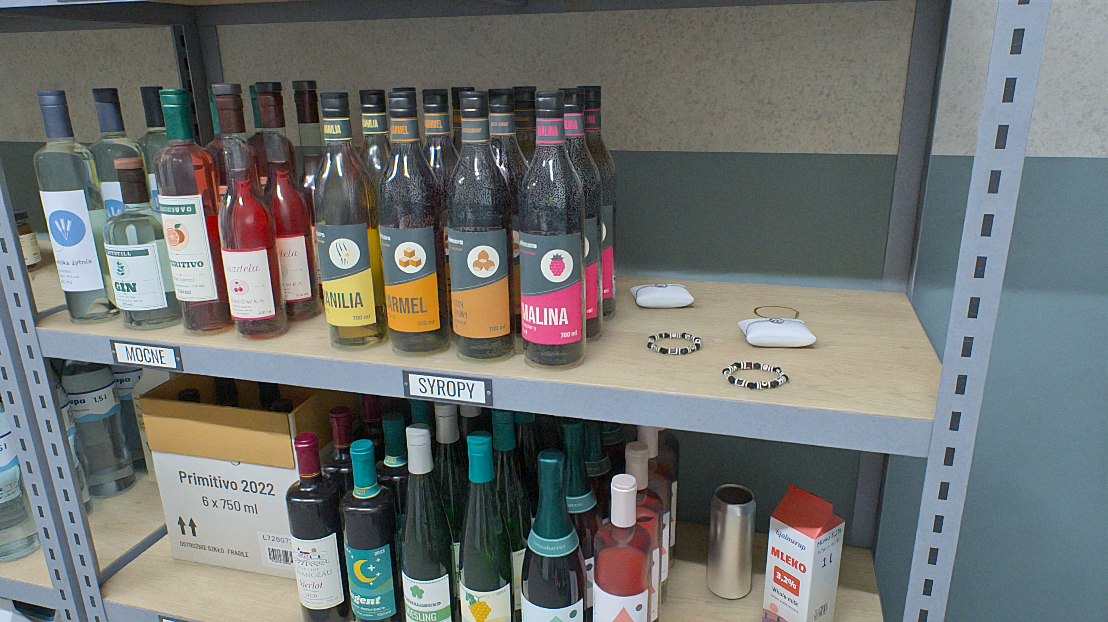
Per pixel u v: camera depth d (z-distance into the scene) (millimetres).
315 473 1037
